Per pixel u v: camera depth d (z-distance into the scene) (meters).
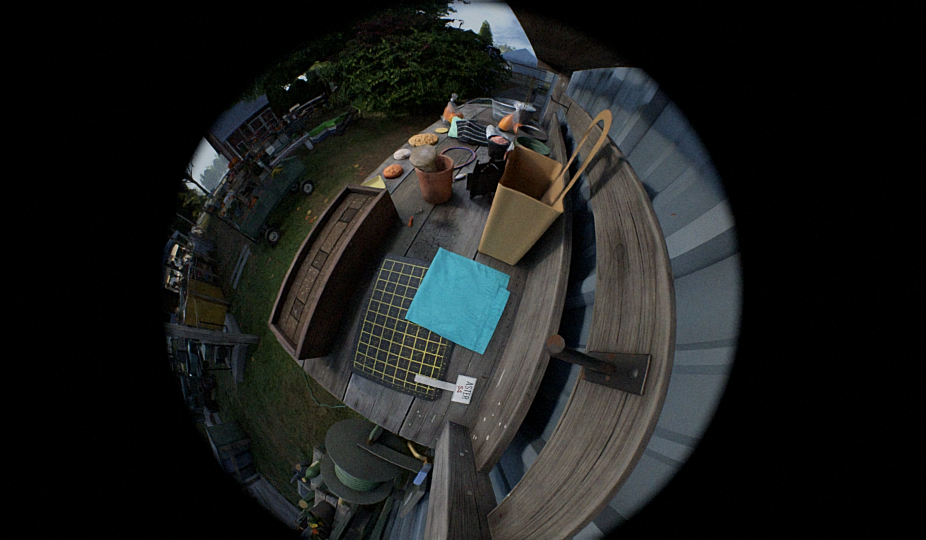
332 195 1.589
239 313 1.142
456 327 0.325
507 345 0.313
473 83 1.245
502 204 0.212
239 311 1.141
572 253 0.346
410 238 0.385
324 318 0.271
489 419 0.215
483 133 0.472
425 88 1.208
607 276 0.111
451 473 0.129
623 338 0.074
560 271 0.217
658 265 0.054
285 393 0.957
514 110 0.497
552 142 0.443
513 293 0.352
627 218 0.090
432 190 0.359
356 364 0.303
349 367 0.301
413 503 0.272
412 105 1.577
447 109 0.494
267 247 1.414
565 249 0.227
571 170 0.433
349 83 0.845
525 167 0.257
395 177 0.445
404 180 0.443
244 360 0.959
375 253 0.374
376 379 0.297
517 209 0.209
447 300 0.339
